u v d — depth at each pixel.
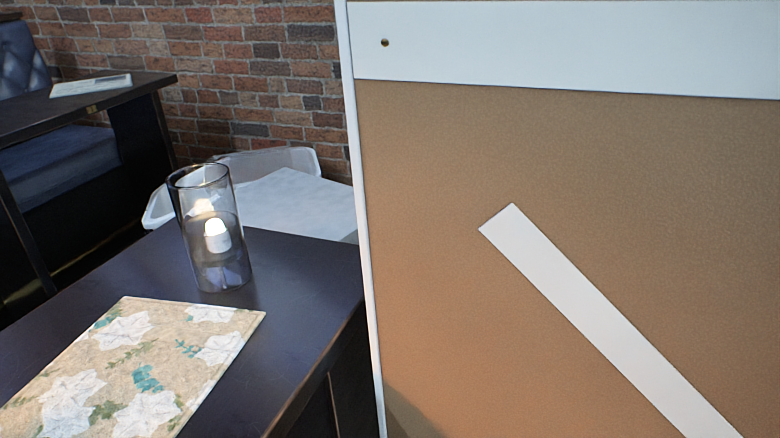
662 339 0.544
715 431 0.572
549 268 0.551
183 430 0.600
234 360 0.695
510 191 0.528
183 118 2.701
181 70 2.557
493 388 0.667
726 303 0.500
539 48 0.450
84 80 2.201
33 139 2.538
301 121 2.442
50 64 2.867
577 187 0.500
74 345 0.731
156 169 2.443
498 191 0.533
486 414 0.695
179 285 0.851
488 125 0.503
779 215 0.446
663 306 0.526
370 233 0.620
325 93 2.324
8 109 1.899
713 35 0.400
